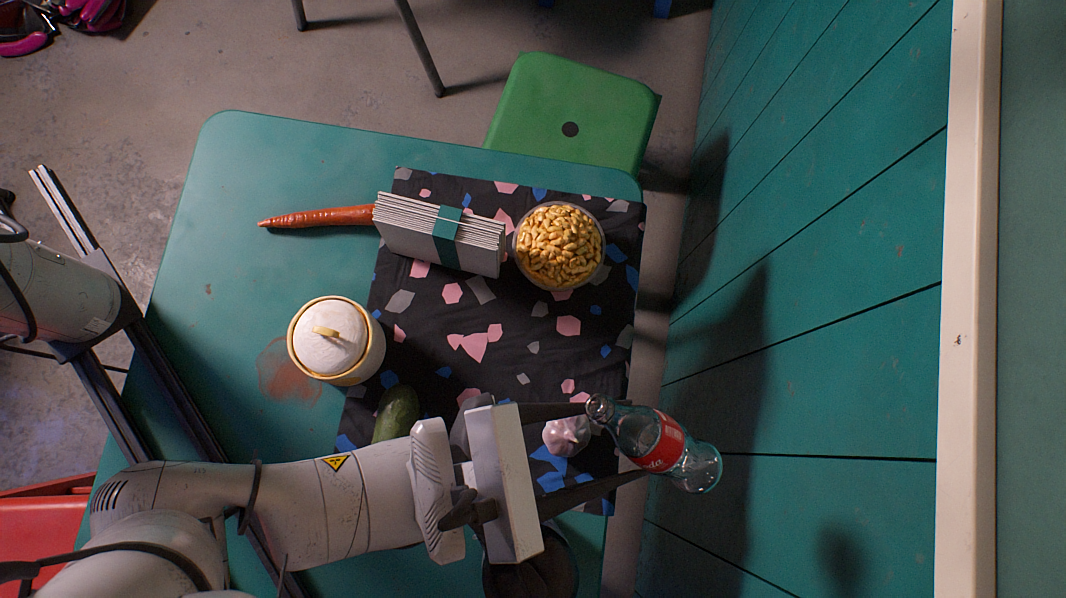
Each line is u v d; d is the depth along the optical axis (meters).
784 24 1.099
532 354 0.792
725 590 0.888
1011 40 0.535
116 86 1.644
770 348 0.887
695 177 1.554
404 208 0.700
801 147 0.914
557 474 0.759
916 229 0.596
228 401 0.768
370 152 0.849
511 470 0.374
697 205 1.478
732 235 1.162
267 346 0.783
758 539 0.812
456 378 0.782
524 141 1.155
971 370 0.480
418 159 0.849
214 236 0.815
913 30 0.672
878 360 0.617
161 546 0.264
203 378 0.773
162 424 0.759
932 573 0.493
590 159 1.151
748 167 1.145
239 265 0.807
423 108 1.658
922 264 0.577
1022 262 0.476
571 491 0.506
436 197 0.836
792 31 1.050
